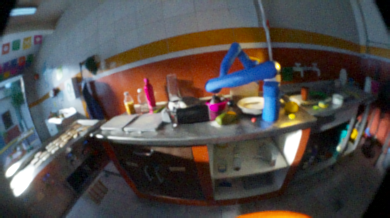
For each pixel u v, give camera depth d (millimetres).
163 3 995
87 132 758
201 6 976
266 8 893
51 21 1003
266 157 840
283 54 1008
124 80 1298
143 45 1154
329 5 636
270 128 575
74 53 1275
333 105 569
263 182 928
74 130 852
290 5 819
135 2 1005
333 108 529
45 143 540
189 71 1187
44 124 2178
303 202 609
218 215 814
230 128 663
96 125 875
